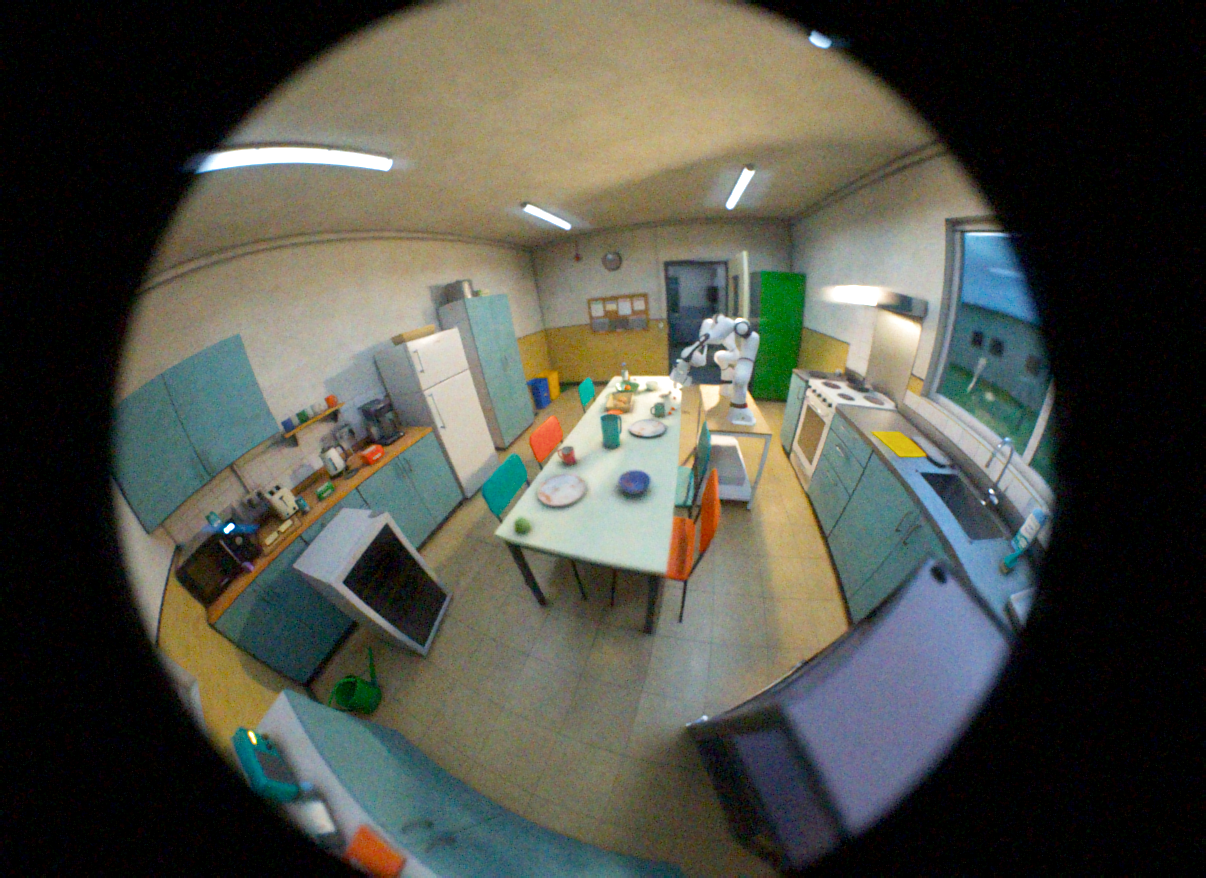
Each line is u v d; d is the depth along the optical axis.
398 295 2.035
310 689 0.834
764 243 2.777
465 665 1.183
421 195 1.337
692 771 0.624
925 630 0.217
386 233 1.679
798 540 1.545
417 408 2.045
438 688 1.049
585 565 1.750
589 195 2.078
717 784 0.474
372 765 0.371
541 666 1.179
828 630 0.969
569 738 0.842
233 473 0.897
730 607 1.294
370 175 0.845
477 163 1.161
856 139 0.483
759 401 3.599
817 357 2.473
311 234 1.072
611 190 1.989
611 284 3.958
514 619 1.443
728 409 1.896
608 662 1.165
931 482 0.698
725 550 1.645
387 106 0.417
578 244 3.730
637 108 0.781
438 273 2.419
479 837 0.271
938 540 0.472
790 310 2.751
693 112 0.765
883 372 1.331
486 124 0.788
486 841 0.263
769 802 0.225
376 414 1.711
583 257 3.835
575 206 2.353
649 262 3.564
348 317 1.623
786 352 3.065
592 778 0.667
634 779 0.643
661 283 3.689
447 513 2.235
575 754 0.772
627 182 1.814
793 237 2.498
